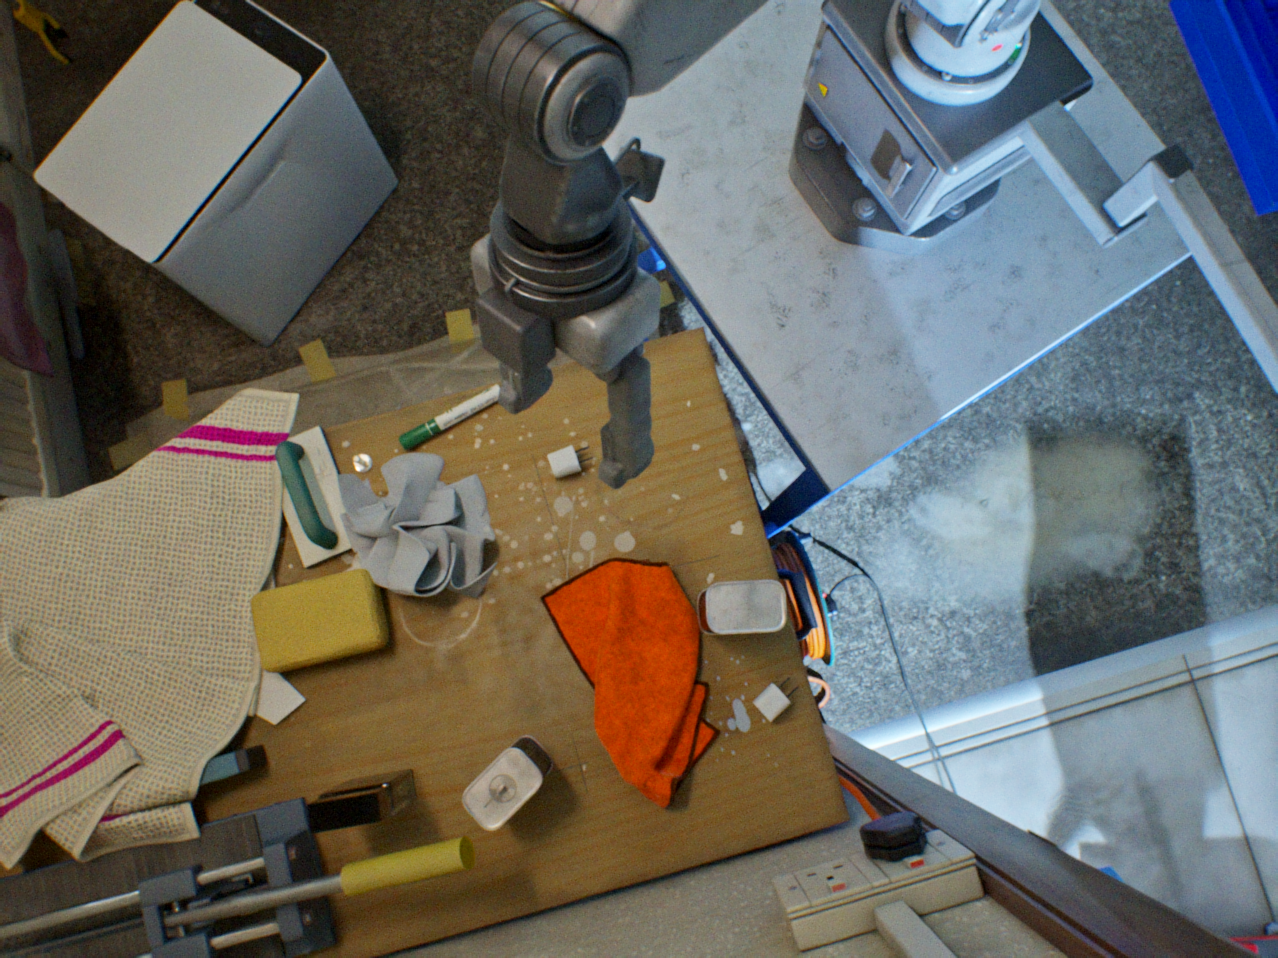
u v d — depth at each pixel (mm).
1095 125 1070
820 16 1092
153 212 1448
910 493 1844
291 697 1001
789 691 1006
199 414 1875
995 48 778
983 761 1764
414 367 1886
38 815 927
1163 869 1732
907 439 1014
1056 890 629
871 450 1012
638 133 1071
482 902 974
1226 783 1757
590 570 1023
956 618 1806
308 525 974
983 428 1863
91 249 1933
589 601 1018
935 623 1805
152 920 890
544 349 451
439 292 1913
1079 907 591
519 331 429
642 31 360
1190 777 1757
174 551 1029
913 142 862
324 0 2018
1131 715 1776
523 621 1019
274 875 896
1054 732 1772
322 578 988
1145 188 765
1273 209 1762
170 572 1026
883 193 967
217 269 1586
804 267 1045
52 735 991
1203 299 1902
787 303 1038
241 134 1467
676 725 975
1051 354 1886
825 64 920
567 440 1049
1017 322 1034
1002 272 1043
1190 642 1792
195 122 1471
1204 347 1887
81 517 1034
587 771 994
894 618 1807
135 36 2008
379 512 1007
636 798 990
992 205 1055
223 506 1030
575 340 442
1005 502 1840
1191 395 1871
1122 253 1045
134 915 954
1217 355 1884
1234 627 1796
